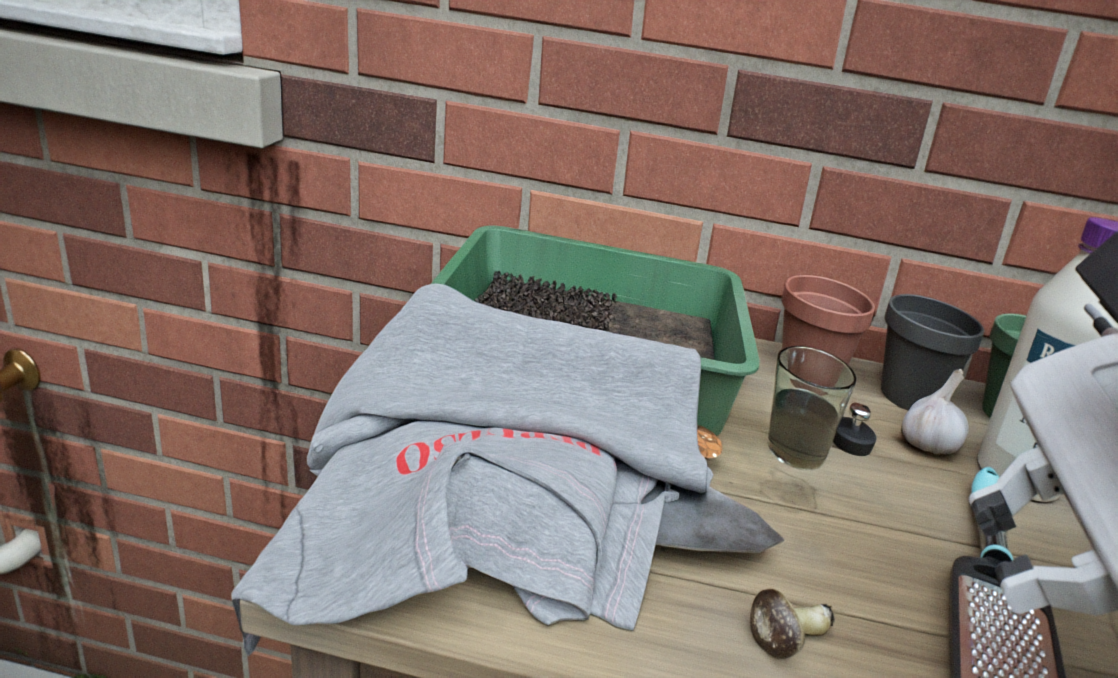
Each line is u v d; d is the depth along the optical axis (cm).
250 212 88.1
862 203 76.3
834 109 73.5
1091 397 38.2
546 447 48.9
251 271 91.2
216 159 86.3
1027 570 34.7
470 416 52.5
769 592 42.9
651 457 51.3
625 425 54.7
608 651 41.5
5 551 112.0
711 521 50.2
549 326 58.5
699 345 71.6
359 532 44.7
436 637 40.7
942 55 70.1
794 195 77.1
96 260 94.1
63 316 98.3
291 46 80.1
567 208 81.6
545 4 74.3
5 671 117.0
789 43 71.9
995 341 71.0
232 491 104.5
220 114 79.6
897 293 78.9
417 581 39.0
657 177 78.8
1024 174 72.7
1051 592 34.0
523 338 58.0
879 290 79.2
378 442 52.3
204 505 106.4
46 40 80.4
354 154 83.7
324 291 90.3
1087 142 70.7
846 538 53.2
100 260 94.0
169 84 79.3
